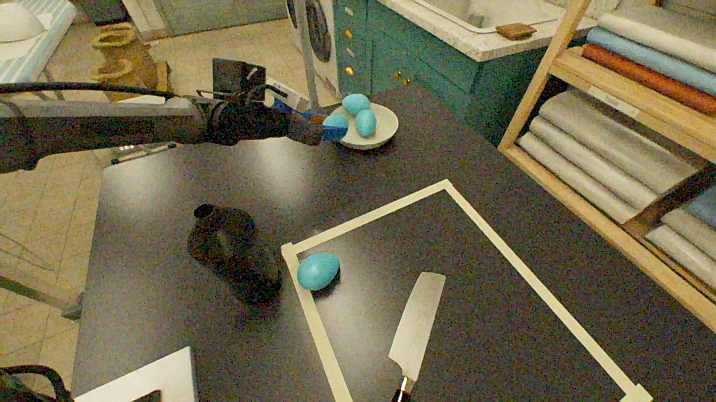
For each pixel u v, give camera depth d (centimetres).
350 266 50.6
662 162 70.7
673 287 71.6
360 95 73.9
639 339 42.7
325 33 188.0
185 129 30.1
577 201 90.4
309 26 215.9
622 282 48.7
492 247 53.3
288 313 45.2
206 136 34.3
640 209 76.5
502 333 43.4
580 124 83.4
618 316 44.9
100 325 43.7
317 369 40.2
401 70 125.1
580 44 98.0
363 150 71.3
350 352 41.6
